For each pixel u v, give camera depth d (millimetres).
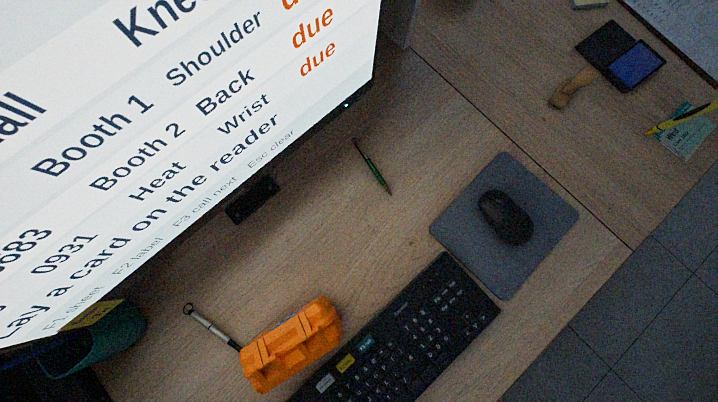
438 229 495
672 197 506
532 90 551
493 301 473
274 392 449
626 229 495
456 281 463
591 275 480
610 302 1171
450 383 449
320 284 482
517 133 533
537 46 571
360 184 516
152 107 182
